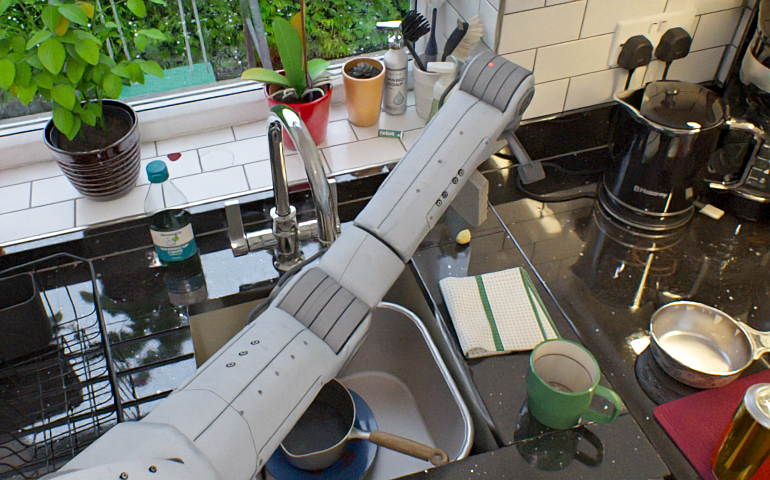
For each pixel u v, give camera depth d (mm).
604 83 1349
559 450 972
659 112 1151
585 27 1254
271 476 1191
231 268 1242
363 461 1181
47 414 1050
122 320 1169
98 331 1155
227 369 605
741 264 1199
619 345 1090
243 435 558
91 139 1259
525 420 1005
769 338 1027
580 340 1102
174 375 1086
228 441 542
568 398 931
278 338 663
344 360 741
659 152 1164
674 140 1142
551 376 1033
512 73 858
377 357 1308
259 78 1300
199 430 533
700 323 1093
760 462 855
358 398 1264
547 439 984
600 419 970
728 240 1239
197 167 1365
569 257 1225
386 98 1439
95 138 1262
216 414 555
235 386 588
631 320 1123
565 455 966
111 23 1194
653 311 1135
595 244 1245
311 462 1148
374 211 823
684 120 1133
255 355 630
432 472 955
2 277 1249
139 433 503
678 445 969
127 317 1173
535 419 1006
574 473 948
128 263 1263
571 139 1405
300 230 1197
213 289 1208
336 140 1407
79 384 1088
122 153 1232
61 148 1246
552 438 984
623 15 1260
